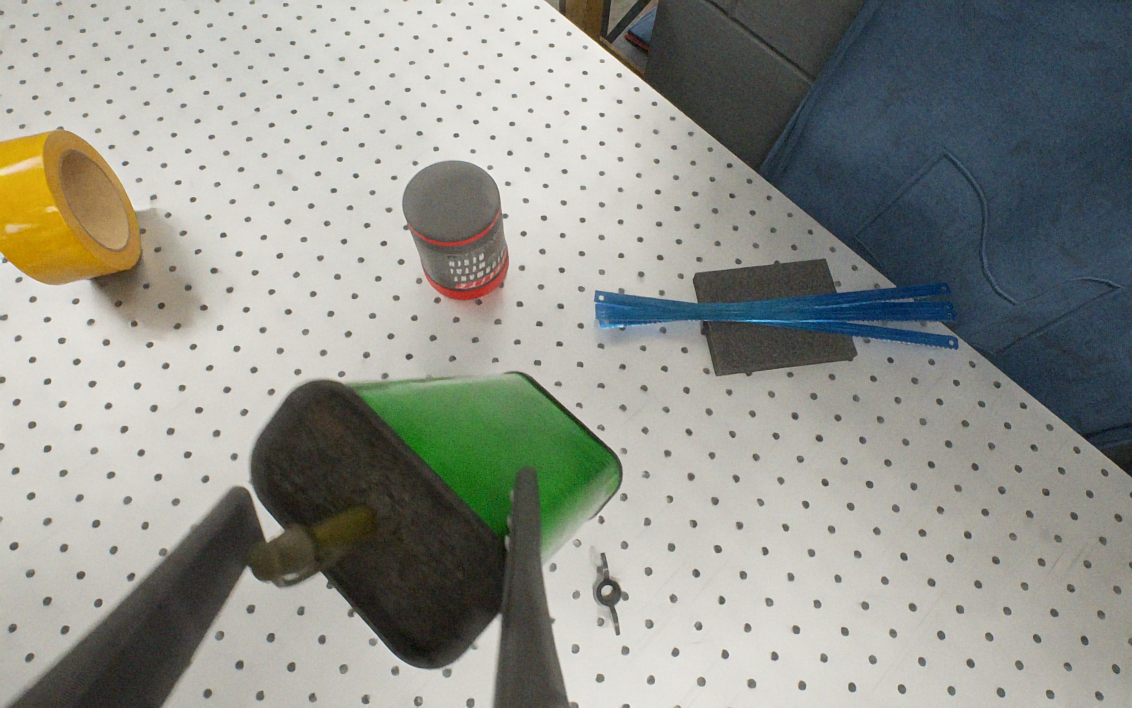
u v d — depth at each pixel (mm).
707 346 510
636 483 466
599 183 567
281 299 511
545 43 629
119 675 96
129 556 434
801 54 679
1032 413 499
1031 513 471
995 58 514
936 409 497
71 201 503
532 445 189
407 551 132
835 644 430
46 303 502
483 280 497
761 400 495
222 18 625
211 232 532
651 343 509
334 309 510
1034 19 475
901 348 516
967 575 450
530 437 193
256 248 528
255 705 403
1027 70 501
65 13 619
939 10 524
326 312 509
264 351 494
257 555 103
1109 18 437
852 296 518
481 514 131
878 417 497
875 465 478
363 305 512
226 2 633
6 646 410
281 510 141
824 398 497
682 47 809
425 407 158
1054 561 457
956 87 554
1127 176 423
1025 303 556
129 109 578
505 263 517
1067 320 617
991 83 529
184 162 558
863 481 473
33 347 488
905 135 623
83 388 477
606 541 450
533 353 502
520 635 92
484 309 515
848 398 498
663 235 549
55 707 86
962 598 444
